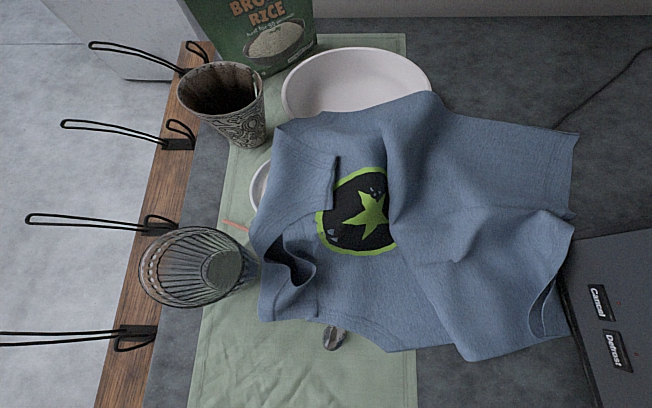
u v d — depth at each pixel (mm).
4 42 1678
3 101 1550
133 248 405
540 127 397
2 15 1744
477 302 314
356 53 383
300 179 331
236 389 313
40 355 1162
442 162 368
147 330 370
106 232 1309
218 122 306
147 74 1468
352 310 326
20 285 1249
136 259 400
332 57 386
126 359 362
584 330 293
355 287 333
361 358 318
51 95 1551
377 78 411
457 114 396
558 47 437
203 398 312
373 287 337
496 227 318
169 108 474
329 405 306
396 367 314
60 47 1652
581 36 441
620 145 385
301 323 331
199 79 320
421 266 328
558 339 318
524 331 317
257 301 340
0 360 1161
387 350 315
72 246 1294
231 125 316
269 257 345
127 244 1288
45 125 1494
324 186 322
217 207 378
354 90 414
